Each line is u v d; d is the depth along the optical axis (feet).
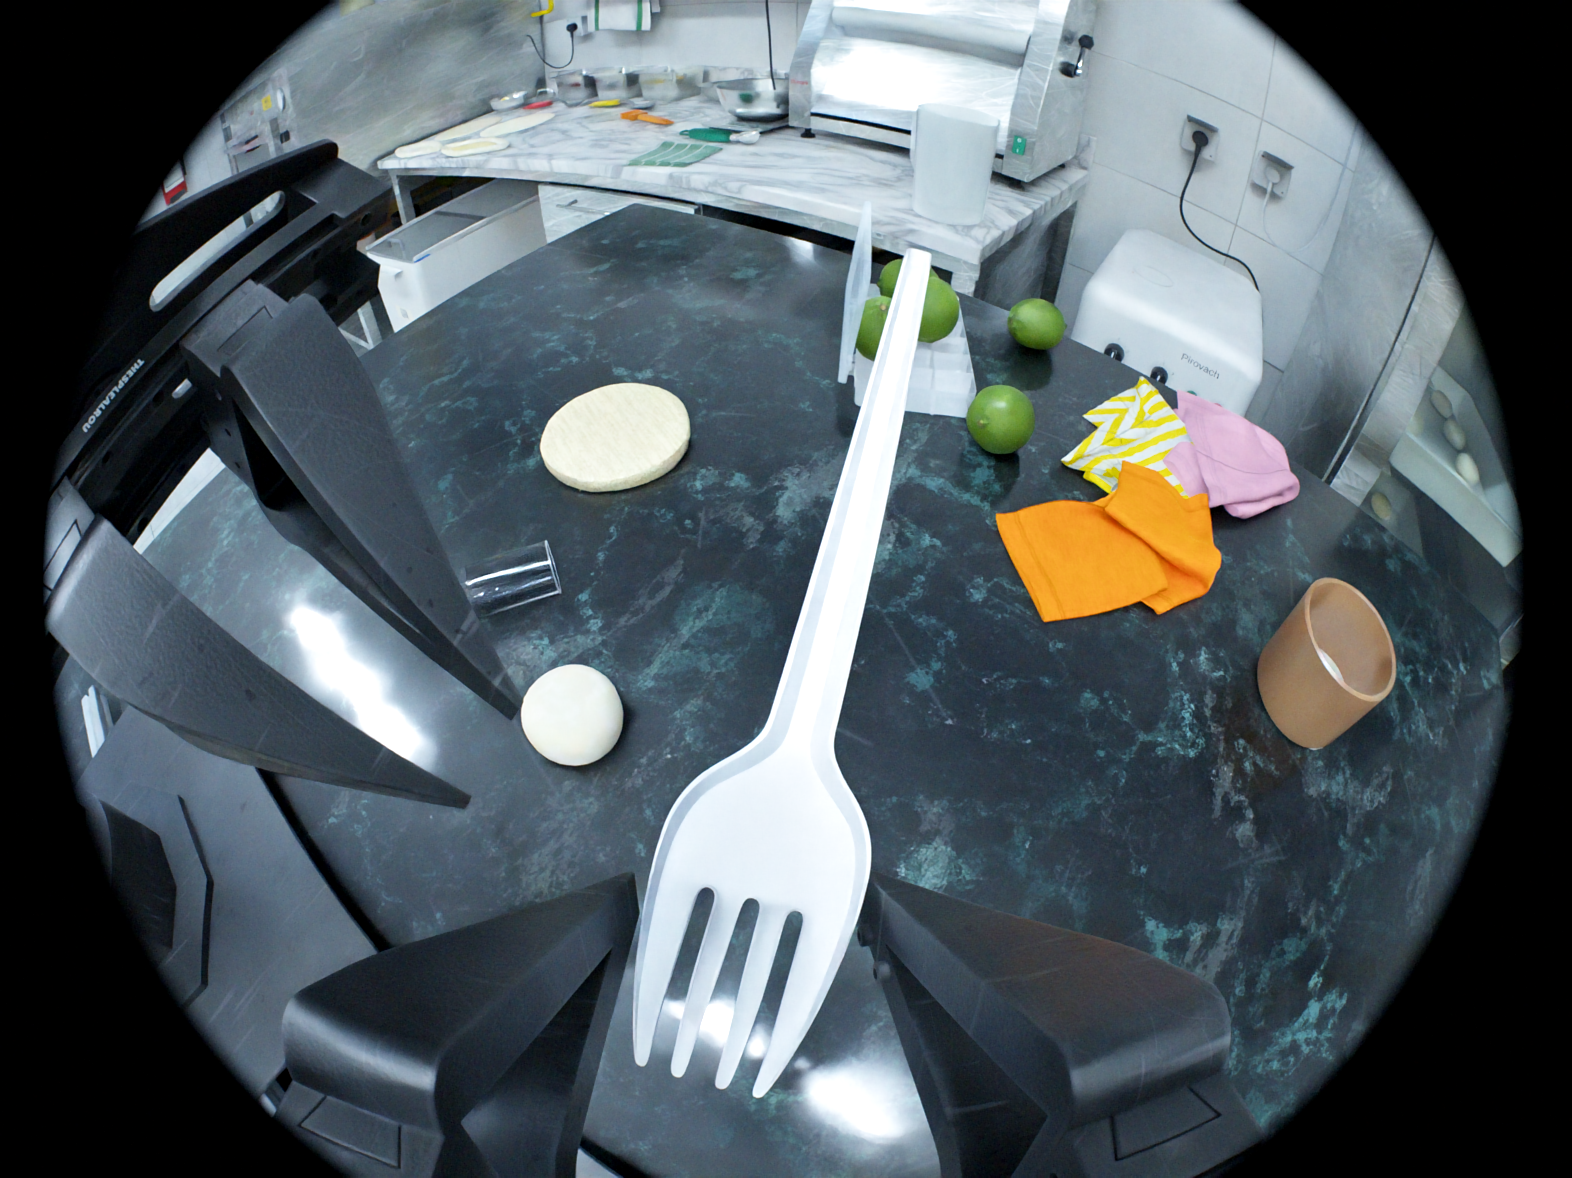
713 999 1.081
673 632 1.583
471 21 4.650
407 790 0.278
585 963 0.277
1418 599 1.647
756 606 1.630
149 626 0.188
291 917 0.974
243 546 1.756
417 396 2.196
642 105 4.674
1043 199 3.328
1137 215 4.058
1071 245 4.619
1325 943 1.008
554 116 4.950
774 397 2.123
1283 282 3.569
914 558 1.724
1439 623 1.576
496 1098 0.218
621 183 3.782
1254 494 1.815
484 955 0.222
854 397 2.128
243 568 1.696
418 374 2.289
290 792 1.266
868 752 1.403
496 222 5.383
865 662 1.538
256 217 6.329
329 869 1.164
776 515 1.809
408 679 1.483
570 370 2.240
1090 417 2.105
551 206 4.192
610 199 3.851
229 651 0.221
